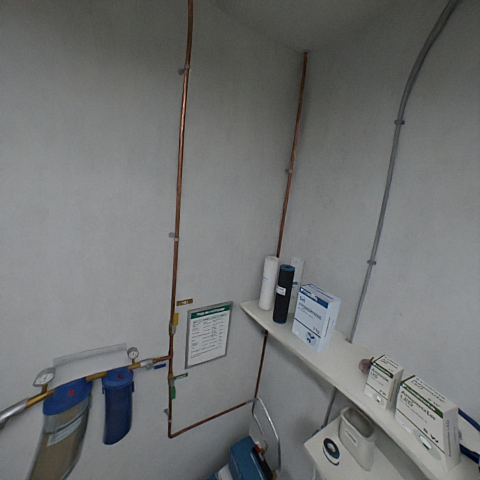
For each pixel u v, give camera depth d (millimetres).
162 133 901
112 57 757
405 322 837
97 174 823
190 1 778
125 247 933
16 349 824
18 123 689
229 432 1560
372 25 900
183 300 1120
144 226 951
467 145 698
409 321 826
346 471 869
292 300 1174
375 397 713
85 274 879
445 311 743
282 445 1392
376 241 905
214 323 1242
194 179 1009
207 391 1351
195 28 861
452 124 720
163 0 798
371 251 943
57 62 702
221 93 978
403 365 845
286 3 836
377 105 884
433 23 783
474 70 711
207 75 930
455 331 733
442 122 735
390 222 877
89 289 899
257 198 1201
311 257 1184
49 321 848
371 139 917
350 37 959
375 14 884
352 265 1012
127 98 810
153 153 903
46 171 741
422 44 789
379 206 909
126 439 1147
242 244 1222
